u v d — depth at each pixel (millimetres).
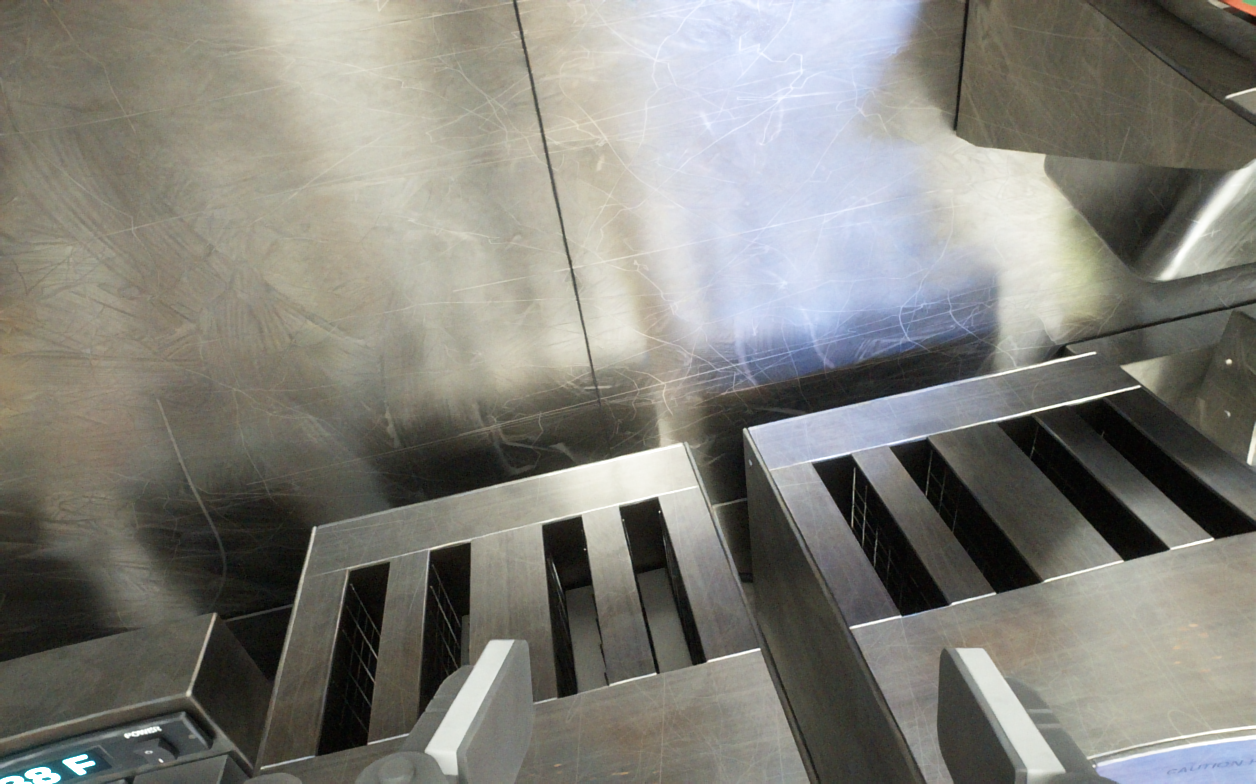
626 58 484
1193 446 497
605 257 562
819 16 488
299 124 475
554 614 487
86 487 605
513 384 614
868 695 405
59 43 430
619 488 550
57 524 621
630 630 449
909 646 413
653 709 406
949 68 521
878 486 512
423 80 472
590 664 521
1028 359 691
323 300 546
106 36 430
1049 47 430
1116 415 542
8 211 476
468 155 503
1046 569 439
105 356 543
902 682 397
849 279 609
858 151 547
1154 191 426
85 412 566
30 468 586
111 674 542
